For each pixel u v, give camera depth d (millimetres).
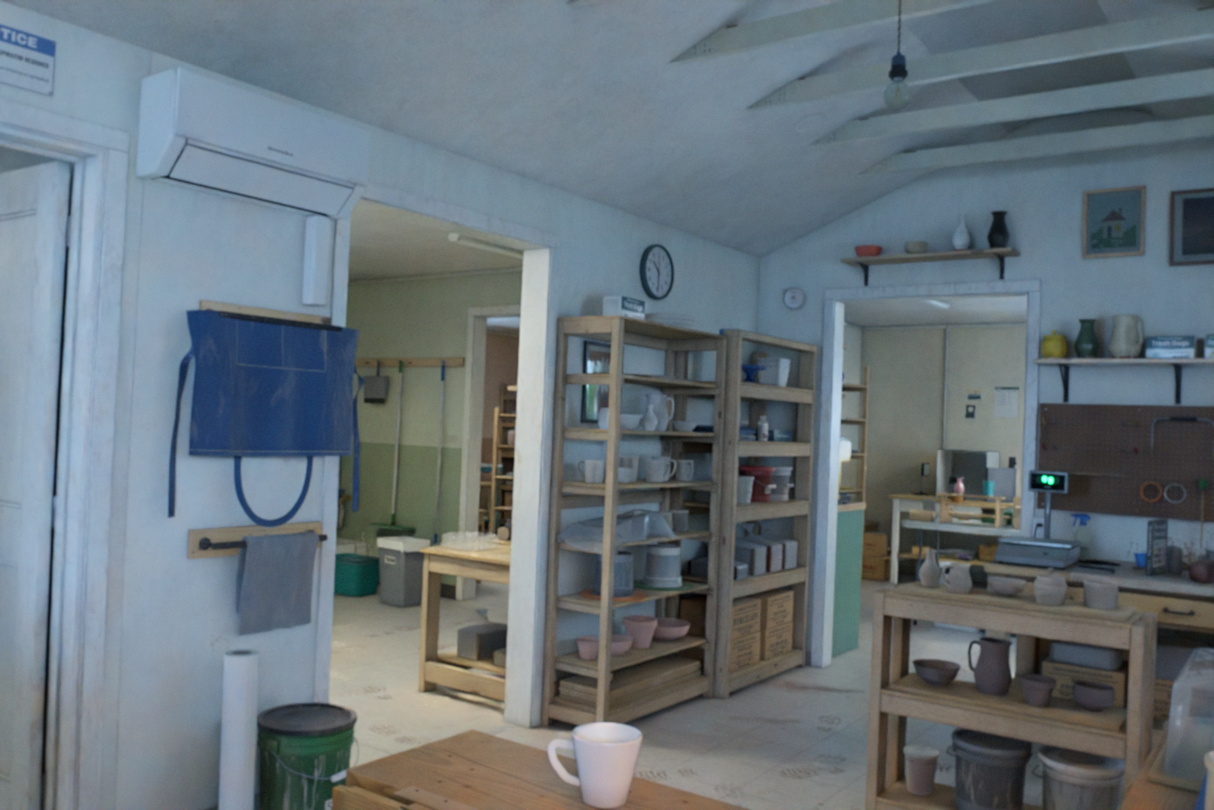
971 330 9456
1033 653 4897
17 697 2836
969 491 9244
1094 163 4924
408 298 7802
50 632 2980
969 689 3360
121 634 2850
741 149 4536
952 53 3679
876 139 4817
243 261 3152
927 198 5418
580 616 4622
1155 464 4690
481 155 3970
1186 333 4657
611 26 3381
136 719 2889
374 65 3237
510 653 4415
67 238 2843
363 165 3282
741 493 5249
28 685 2802
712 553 4942
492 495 9631
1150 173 4773
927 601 3307
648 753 4059
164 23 2792
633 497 4914
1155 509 4682
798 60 3919
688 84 3874
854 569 6190
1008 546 4507
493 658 4772
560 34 3348
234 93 2887
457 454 7420
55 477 2996
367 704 4583
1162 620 4044
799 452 5561
